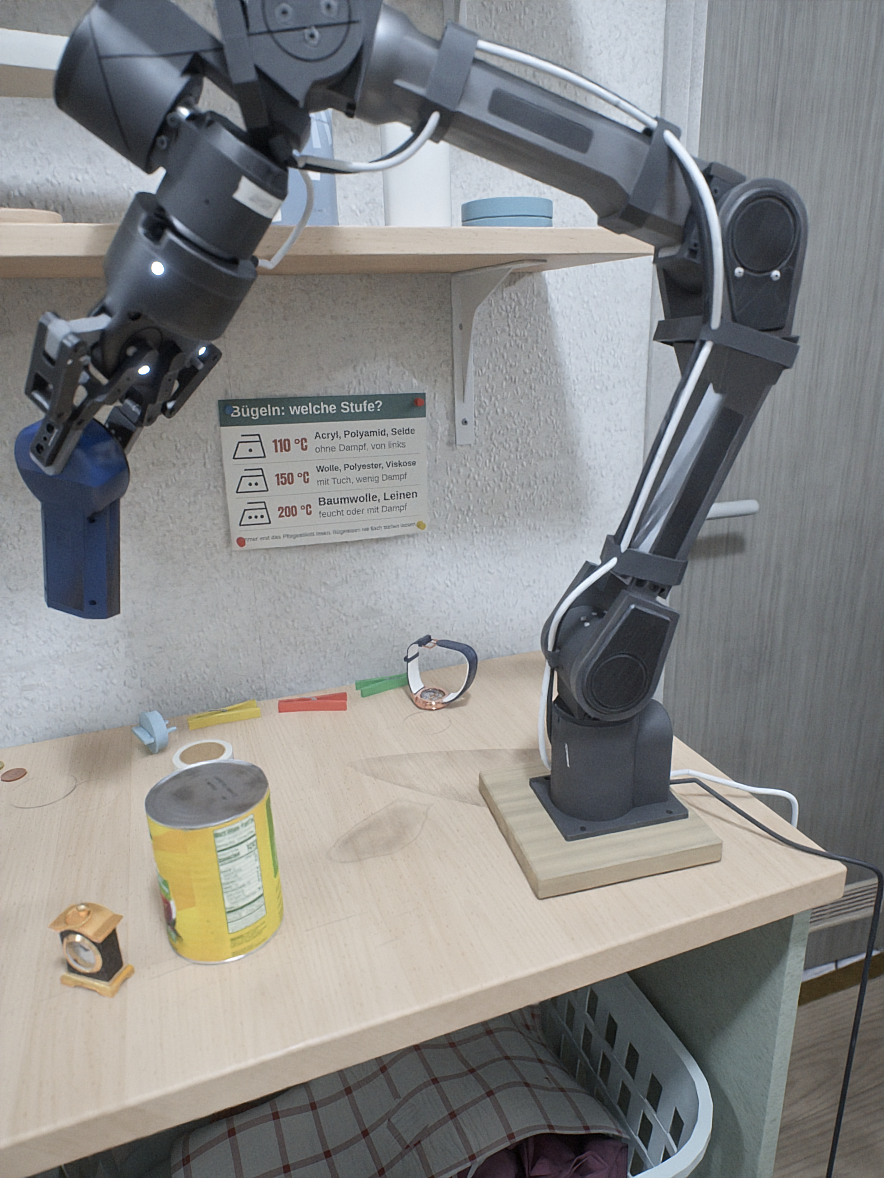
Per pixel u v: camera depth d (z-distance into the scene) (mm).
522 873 569
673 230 468
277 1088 441
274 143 425
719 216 451
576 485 920
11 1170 397
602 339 877
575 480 918
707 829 579
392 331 793
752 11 981
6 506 719
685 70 808
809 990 1541
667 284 529
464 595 911
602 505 941
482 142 441
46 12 625
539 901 541
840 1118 651
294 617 847
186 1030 450
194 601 804
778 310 473
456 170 769
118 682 802
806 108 1038
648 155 448
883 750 1453
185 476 765
